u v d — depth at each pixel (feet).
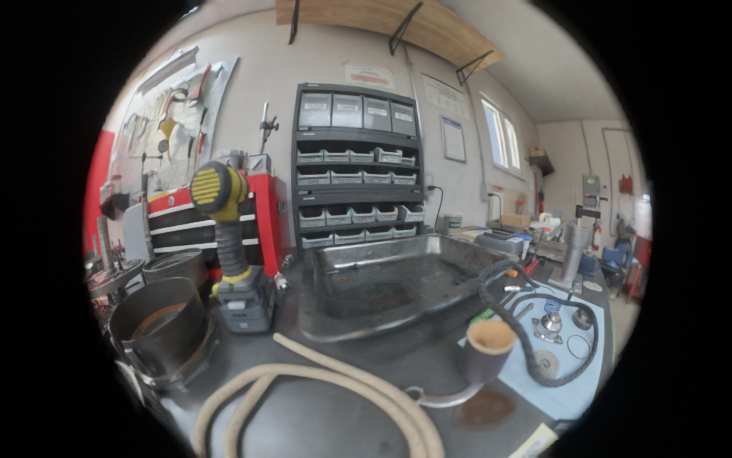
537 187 5.081
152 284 0.312
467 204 3.081
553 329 0.280
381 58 1.903
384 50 1.864
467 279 0.985
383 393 0.335
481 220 3.357
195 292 0.421
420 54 2.090
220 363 0.313
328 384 0.368
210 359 0.305
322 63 1.646
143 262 0.347
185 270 0.568
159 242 0.701
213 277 0.993
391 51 1.896
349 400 0.309
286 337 0.542
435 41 1.565
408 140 1.697
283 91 1.606
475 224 3.287
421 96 2.312
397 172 2.170
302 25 1.168
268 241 1.142
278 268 1.209
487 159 3.163
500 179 3.485
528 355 0.207
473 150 2.940
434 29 1.203
